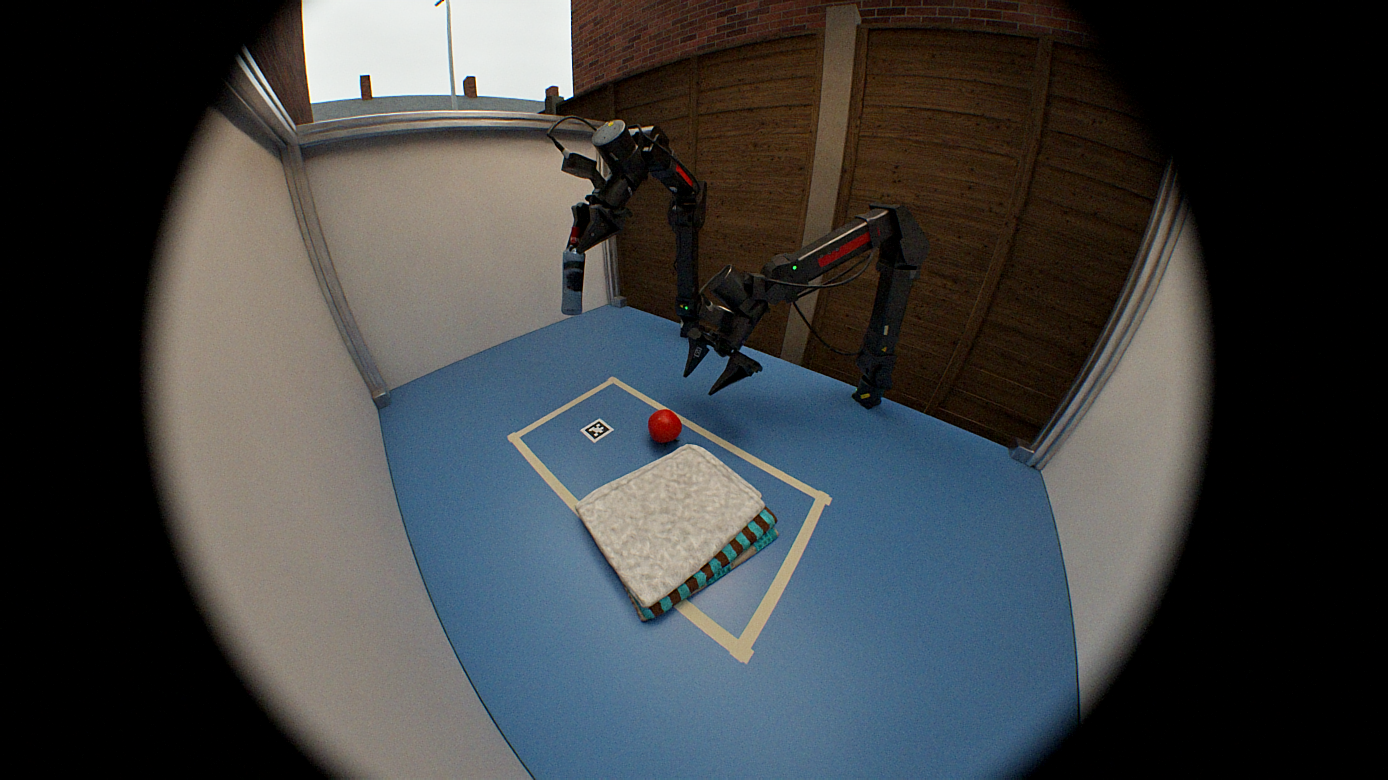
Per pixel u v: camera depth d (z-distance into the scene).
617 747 0.189
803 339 1.254
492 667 0.239
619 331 0.980
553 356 0.835
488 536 0.379
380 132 0.434
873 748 0.168
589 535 0.396
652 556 0.337
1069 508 0.310
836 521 0.410
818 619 0.295
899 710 0.193
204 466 0.069
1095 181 0.422
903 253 0.443
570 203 0.917
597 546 0.382
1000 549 0.323
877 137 0.795
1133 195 0.355
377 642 0.139
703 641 0.283
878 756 0.161
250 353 0.148
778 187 1.086
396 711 0.103
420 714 0.120
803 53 0.792
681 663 0.263
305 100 1.168
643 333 0.968
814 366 1.311
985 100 0.540
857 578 0.332
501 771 0.133
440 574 0.319
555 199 0.872
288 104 0.707
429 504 0.410
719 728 0.206
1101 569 0.196
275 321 0.211
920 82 0.631
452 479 0.458
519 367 0.782
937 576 0.314
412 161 0.534
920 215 0.818
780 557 0.368
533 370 0.770
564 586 0.332
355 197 0.468
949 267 0.821
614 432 0.579
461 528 0.384
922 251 0.438
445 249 0.680
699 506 0.398
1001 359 0.799
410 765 0.077
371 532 0.249
